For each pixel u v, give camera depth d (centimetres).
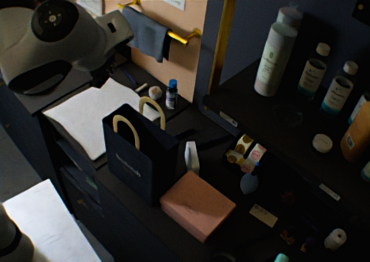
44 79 48.5
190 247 89.5
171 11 111.5
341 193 60.9
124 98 125.8
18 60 46.0
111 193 99.4
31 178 199.9
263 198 102.4
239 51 97.7
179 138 115.7
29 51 45.0
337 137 71.1
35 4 51.0
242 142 105.5
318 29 75.9
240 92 77.7
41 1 175.3
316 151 65.7
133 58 142.5
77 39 45.9
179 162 108.9
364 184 62.8
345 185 62.3
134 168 89.9
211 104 74.8
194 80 122.1
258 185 103.7
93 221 150.0
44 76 48.2
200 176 106.0
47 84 51.3
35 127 131.8
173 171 93.0
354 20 67.8
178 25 112.8
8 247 84.6
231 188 104.0
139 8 122.4
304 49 81.7
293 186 106.4
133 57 142.1
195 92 122.0
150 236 95.6
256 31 89.5
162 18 116.5
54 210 109.6
